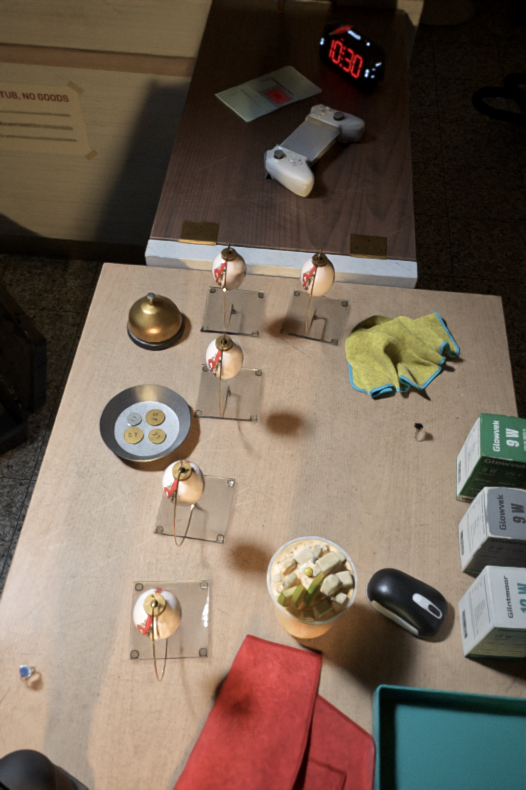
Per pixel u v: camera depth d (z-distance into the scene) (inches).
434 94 116.63
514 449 32.25
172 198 47.03
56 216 86.51
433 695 29.74
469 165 106.26
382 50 53.02
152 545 33.91
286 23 60.27
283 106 53.24
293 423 38.13
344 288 43.93
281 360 40.55
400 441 37.69
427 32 127.76
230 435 37.57
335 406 38.85
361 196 47.75
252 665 30.67
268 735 29.13
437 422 38.46
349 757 28.87
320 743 29.14
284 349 41.02
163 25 65.55
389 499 35.71
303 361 40.56
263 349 40.97
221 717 29.17
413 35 64.32
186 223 45.61
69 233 88.71
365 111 53.34
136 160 78.52
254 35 59.01
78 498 35.20
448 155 107.48
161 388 38.20
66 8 65.01
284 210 46.70
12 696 29.87
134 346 40.79
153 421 37.64
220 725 28.96
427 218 99.19
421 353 39.79
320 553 29.23
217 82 54.91
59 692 30.02
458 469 36.20
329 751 28.98
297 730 29.26
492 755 29.05
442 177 104.44
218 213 46.33
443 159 106.89
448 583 33.30
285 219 46.21
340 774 28.44
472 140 109.82
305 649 31.36
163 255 43.97
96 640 31.30
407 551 34.15
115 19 65.47
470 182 103.99
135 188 81.83
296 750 28.72
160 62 67.87
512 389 39.89
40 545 33.73
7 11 65.73
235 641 31.46
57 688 30.11
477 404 39.22
